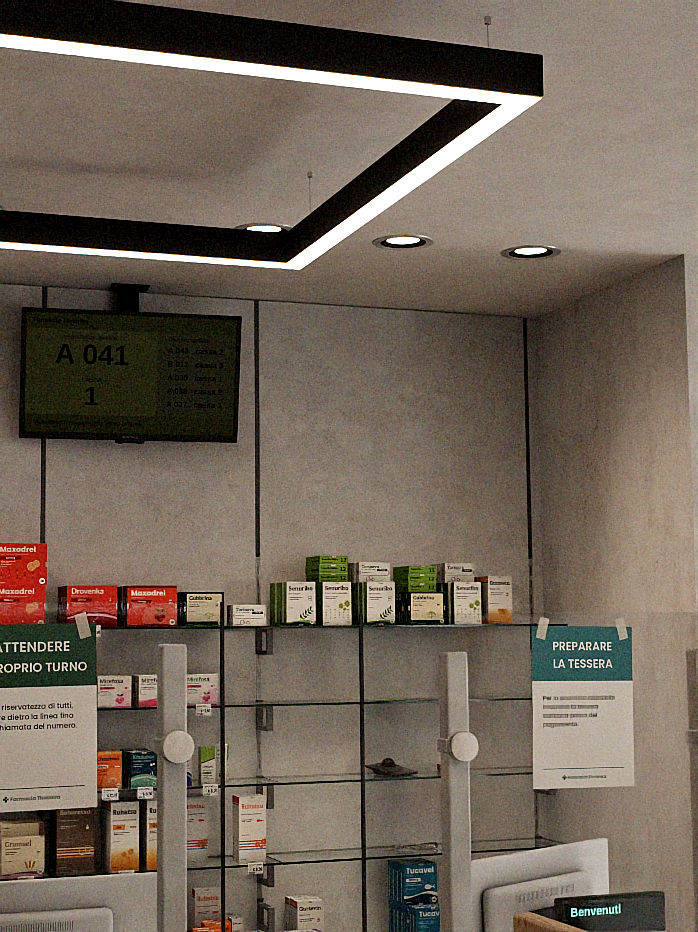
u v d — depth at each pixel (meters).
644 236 4.509
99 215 4.225
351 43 2.640
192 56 2.546
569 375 5.371
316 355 5.316
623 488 5.014
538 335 5.595
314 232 3.726
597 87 3.293
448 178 3.925
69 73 3.178
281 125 3.511
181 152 3.694
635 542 4.936
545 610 5.491
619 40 3.037
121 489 5.045
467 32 2.989
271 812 5.102
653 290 4.874
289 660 5.175
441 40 3.027
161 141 3.612
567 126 3.540
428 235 4.471
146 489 5.072
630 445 4.980
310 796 5.152
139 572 5.037
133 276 4.924
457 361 5.490
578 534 5.283
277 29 2.597
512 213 4.252
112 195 4.039
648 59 3.138
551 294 5.247
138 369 4.963
